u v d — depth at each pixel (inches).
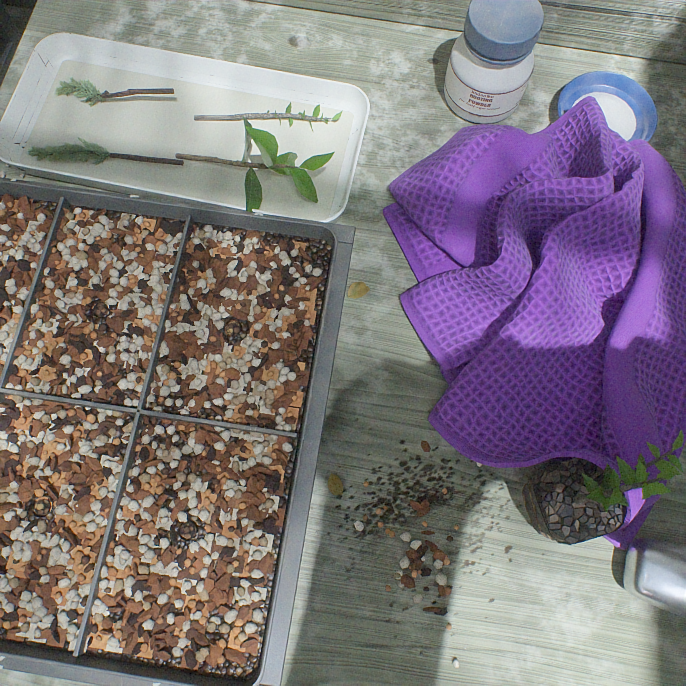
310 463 13.33
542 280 14.65
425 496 15.03
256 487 13.01
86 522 12.88
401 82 18.82
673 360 15.72
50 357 13.91
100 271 14.65
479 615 14.24
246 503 12.99
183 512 12.89
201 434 13.30
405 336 16.31
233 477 13.11
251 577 12.57
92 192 14.80
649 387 15.48
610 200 15.03
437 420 15.11
